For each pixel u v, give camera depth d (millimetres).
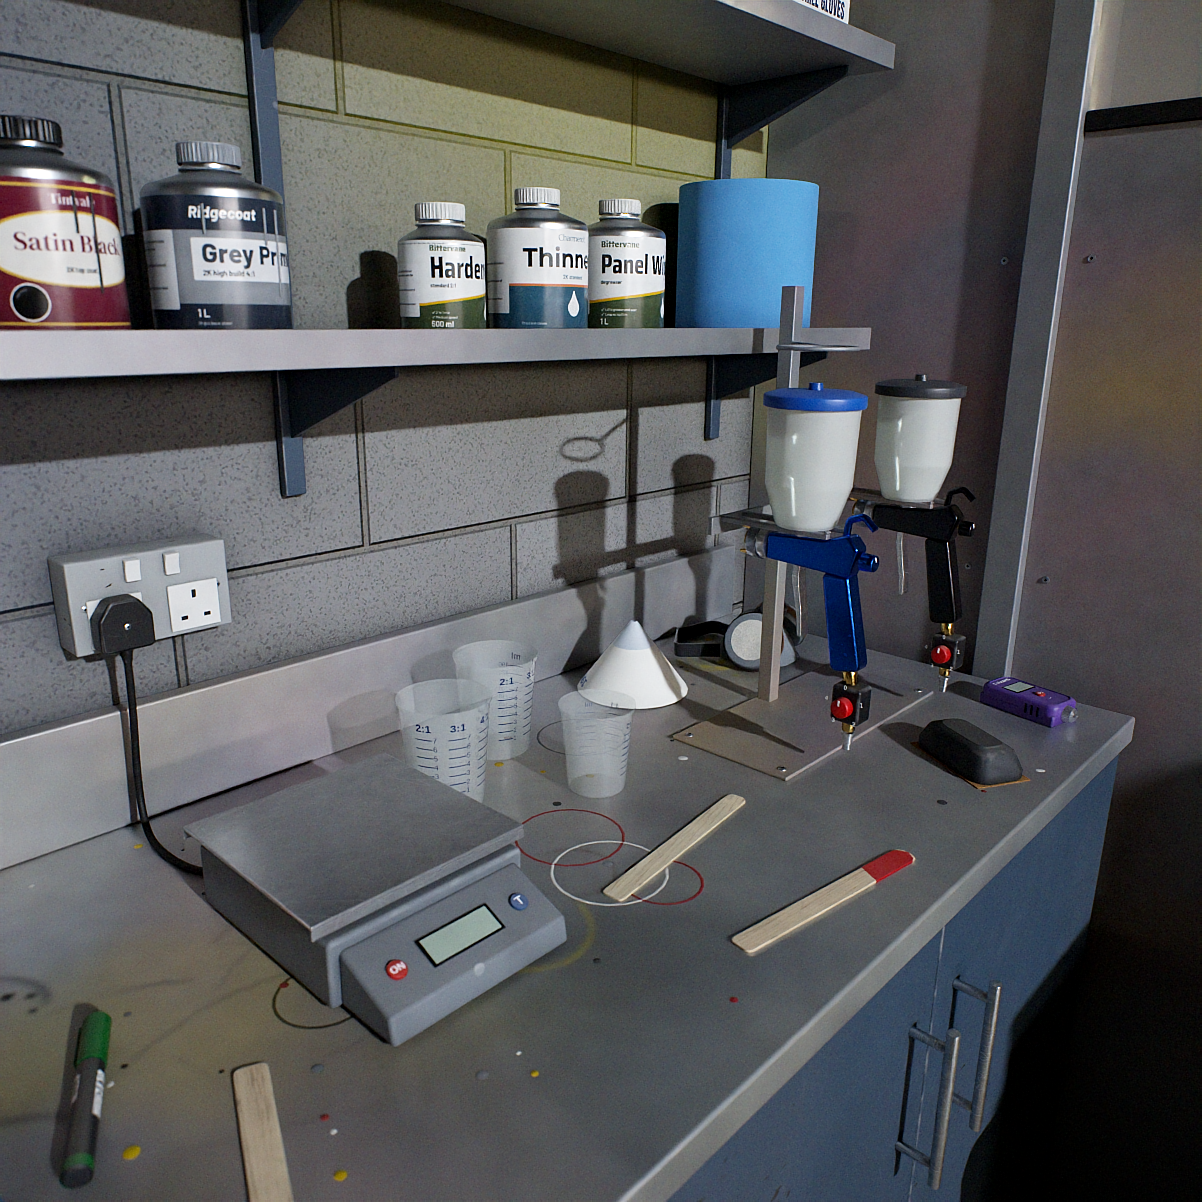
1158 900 1325
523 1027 689
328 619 1098
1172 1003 1339
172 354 685
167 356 682
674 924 807
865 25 1364
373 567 1128
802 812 992
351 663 1106
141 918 808
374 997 668
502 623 1266
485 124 1119
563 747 1136
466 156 1109
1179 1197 1385
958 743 1084
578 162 1233
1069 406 1279
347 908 697
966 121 1297
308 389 964
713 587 1598
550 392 1277
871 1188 890
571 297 1021
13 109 786
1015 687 1259
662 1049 669
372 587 1133
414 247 920
